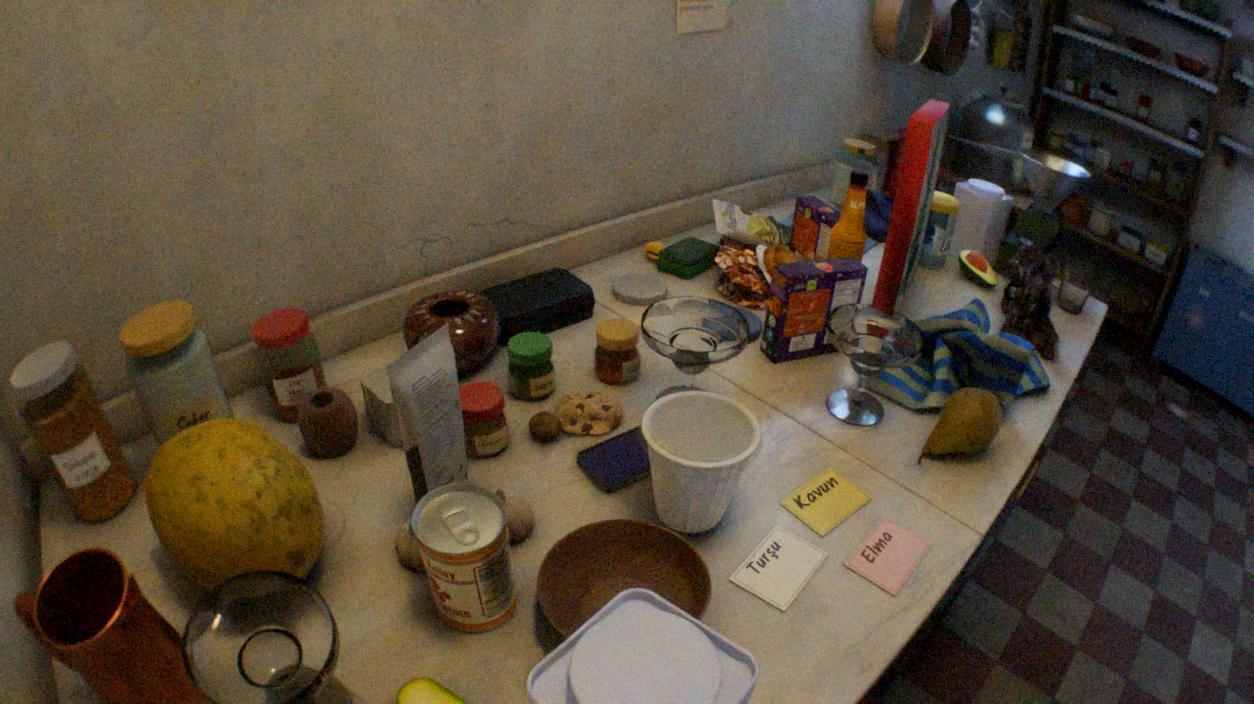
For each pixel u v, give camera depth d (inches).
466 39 30.33
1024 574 59.70
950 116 76.32
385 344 33.77
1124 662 47.47
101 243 21.73
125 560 19.62
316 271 30.64
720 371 32.76
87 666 11.28
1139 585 55.75
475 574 17.93
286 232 28.54
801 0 46.15
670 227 46.55
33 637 15.18
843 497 25.24
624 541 22.01
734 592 21.41
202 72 21.97
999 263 45.04
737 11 42.16
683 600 20.38
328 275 31.23
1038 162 38.92
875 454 27.62
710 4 40.07
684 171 46.18
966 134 72.83
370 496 24.43
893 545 22.97
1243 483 68.00
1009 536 64.69
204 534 16.19
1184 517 63.94
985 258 46.23
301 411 25.15
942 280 43.42
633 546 22.02
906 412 30.24
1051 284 34.76
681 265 40.84
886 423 29.50
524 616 20.30
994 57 76.26
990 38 77.10
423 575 21.40
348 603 19.99
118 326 23.80
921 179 30.65
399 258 33.83
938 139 34.39
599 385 31.43
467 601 18.55
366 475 25.41
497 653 18.98
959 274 44.57
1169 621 50.43
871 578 21.66
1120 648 49.08
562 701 12.54
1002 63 76.34
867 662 18.72
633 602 14.92
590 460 26.29
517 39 32.32
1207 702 39.90
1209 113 80.09
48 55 16.19
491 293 35.22
